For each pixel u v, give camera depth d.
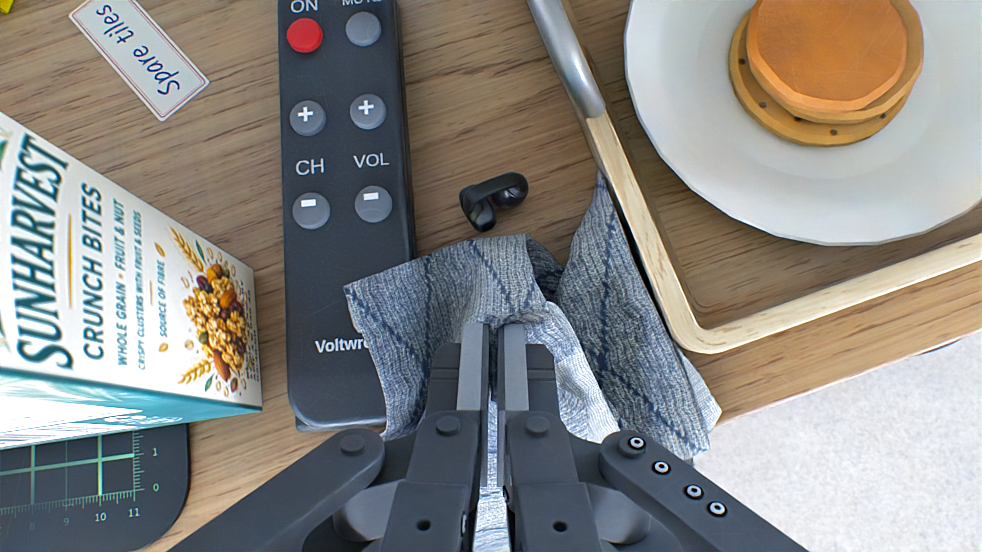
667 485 0.141
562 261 0.293
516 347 0.182
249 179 0.308
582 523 0.127
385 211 0.276
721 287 0.281
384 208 0.276
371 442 0.151
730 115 0.291
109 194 0.195
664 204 0.290
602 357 0.270
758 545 0.129
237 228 0.304
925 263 0.250
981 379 1.061
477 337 0.186
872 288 0.249
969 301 0.280
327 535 0.155
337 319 0.271
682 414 0.264
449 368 0.182
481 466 0.169
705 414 0.263
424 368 0.266
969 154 0.275
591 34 0.308
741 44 0.290
